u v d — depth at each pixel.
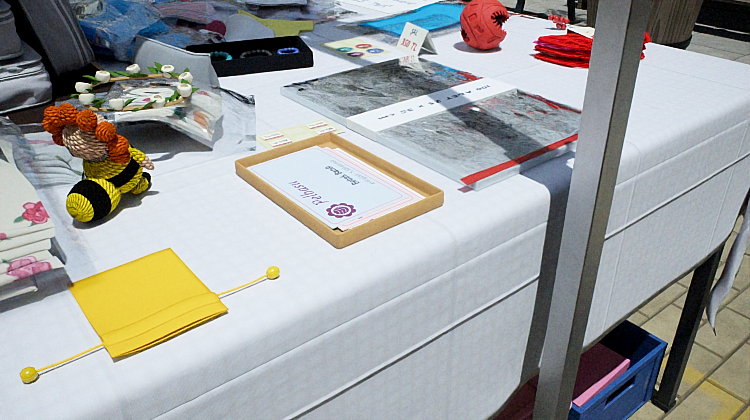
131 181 0.611
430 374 0.639
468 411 0.719
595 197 0.598
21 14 0.923
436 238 0.570
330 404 0.556
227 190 0.654
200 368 0.445
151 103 0.660
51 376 0.419
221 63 0.983
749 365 1.454
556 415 0.748
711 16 4.091
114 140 0.565
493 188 0.649
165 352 0.439
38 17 0.907
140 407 0.425
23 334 0.458
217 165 0.708
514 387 0.784
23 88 0.844
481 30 1.064
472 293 0.629
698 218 0.947
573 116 0.793
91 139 0.561
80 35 0.955
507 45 1.137
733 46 3.444
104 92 0.922
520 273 0.673
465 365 0.675
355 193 0.627
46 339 0.453
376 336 0.559
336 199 0.617
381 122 0.778
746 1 3.445
